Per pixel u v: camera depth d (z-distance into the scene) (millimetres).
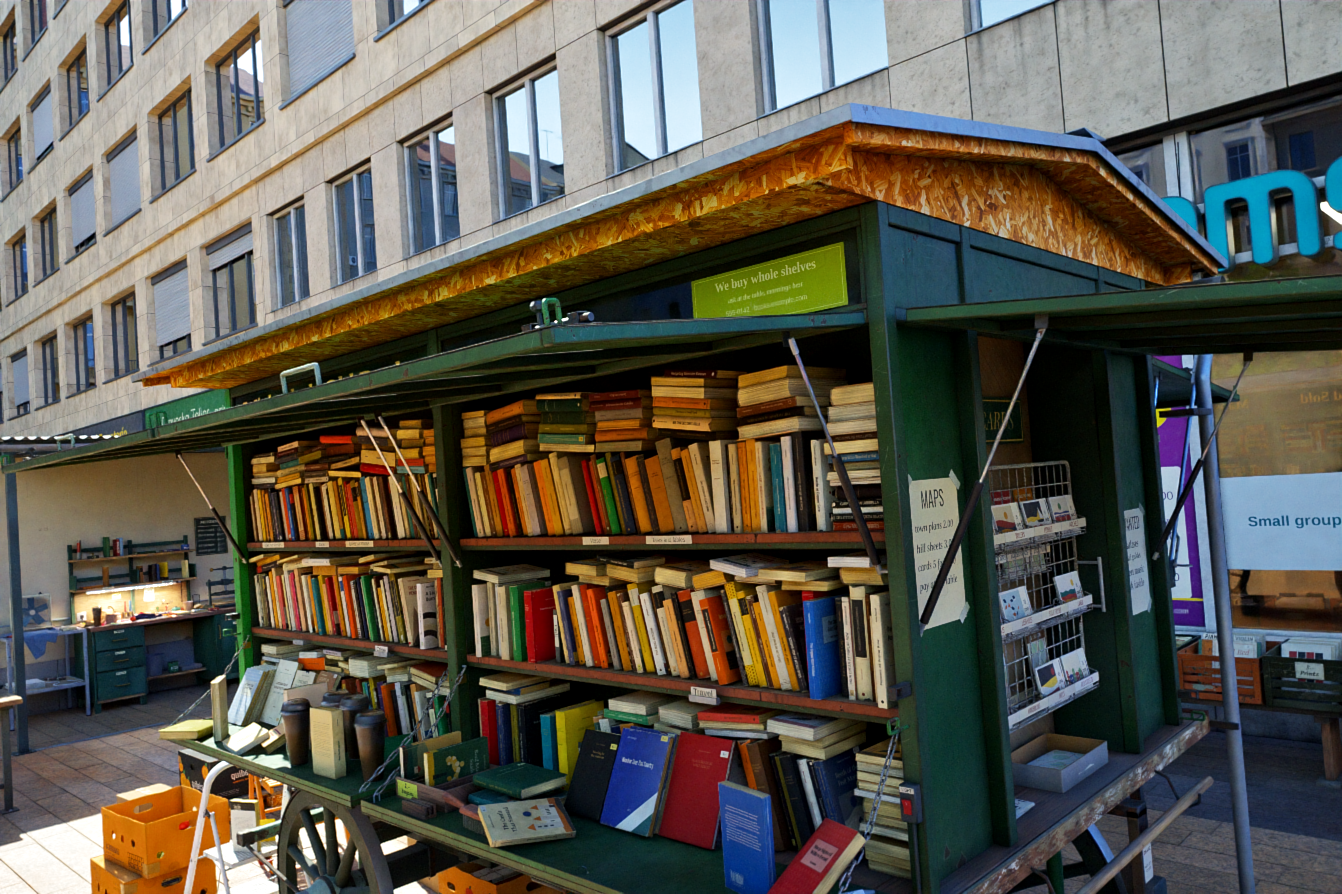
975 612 2090
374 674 3315
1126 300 1568
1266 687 5359
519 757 2781
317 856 3720
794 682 2092
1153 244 2889
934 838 1832
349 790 2768
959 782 1990
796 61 8885
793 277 2003
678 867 2050
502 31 11648
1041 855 2083
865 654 1964
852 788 2082
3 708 6559
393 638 3240
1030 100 7220
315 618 3621
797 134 1601
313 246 15119
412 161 13403
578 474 2604
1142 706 2762
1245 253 6403
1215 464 2960
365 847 3437
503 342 1363
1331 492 6184
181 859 4569
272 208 16084
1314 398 9300
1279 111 6413
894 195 1905
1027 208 2356
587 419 2564
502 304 2628
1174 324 2135
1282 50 6100
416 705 3113
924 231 1981
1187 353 2801
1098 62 6873
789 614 2105
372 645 3285
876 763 1953
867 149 1822
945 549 2018
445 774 2629
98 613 9729
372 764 2824
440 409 2902
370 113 13823
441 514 2911
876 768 1966
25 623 9748
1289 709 5346
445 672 2921
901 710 1840
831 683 2037
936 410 2035
